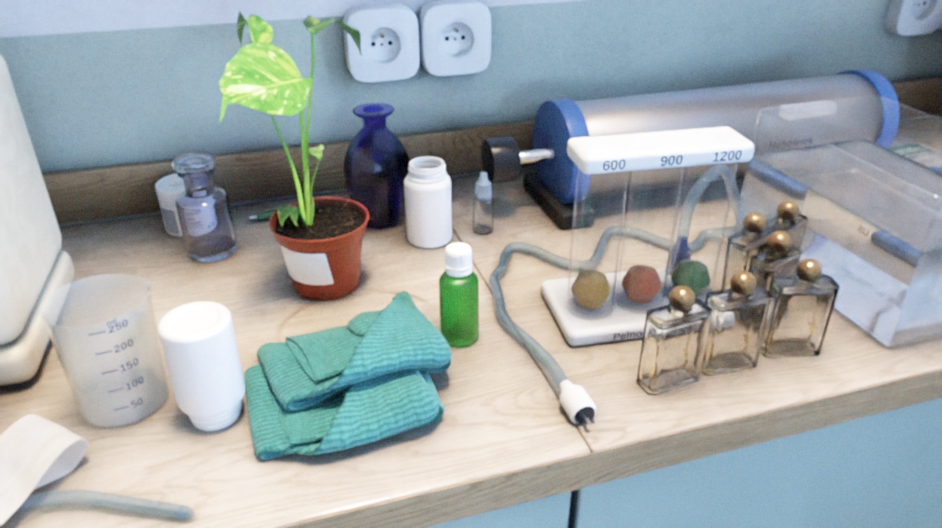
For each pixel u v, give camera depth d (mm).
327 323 650
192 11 757
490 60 880
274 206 853
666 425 538
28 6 712
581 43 905
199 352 491
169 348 491
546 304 676
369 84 850
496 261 744
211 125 818
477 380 582
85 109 772
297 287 682
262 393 551
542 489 518
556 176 814
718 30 954
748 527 659
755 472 620
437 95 881
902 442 668
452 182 912
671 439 535
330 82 835
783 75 1019
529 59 894
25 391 570
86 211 809
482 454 513
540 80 912
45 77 746
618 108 795
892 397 594
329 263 656
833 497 678
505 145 782
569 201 805
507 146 782
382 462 506
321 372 536
